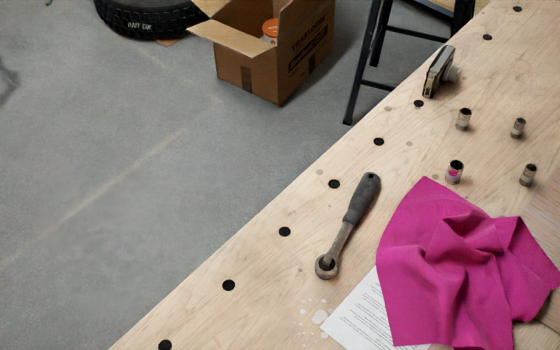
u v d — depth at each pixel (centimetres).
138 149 223.4
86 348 175.8
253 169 216.3
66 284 189.0
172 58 254.7
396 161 100.9
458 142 103.2
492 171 99.1
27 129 230.8
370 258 89.4
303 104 236.2
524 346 80.6
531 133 104.1
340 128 227.9
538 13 124.7
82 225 202.8
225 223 202.1
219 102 237.8
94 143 225.7
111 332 178.8
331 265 86.6
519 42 119.1
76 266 193.0
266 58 220.3
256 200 207.7
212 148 222.9
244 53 204.1
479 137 103.8
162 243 197.7
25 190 212.5
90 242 198.5
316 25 232.6
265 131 227.7
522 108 107.9
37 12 276.5
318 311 84.3
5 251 197.0
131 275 190.5
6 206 208.3
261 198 208.2
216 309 84.8
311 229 92.8
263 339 81.9
